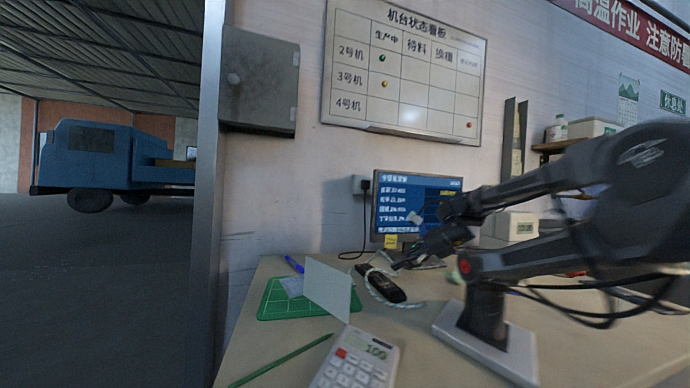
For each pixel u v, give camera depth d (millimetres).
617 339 377
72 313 1296
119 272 1863
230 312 678
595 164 181
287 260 650
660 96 1561
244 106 571
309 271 448
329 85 754
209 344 614
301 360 293
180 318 1307
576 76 1233
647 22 1473
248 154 685
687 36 1686
